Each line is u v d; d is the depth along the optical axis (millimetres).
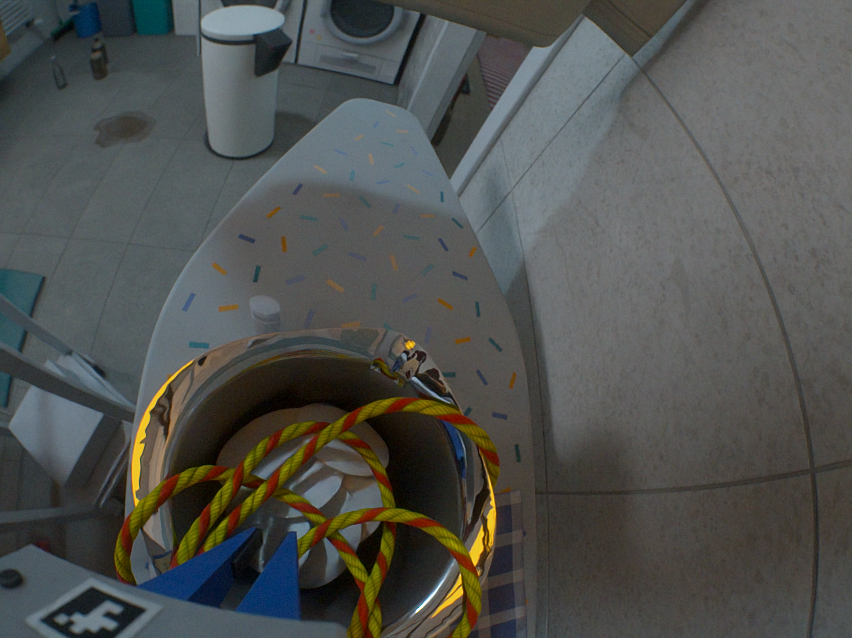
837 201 106
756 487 142
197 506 150
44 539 571
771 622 99
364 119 389
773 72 128
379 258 322
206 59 866
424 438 195
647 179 252
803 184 126
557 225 372
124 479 772
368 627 123
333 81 1706
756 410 154
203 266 258
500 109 508
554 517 309
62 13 1038
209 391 139
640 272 259
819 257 121
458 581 144
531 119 439
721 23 155
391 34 1502
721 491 164
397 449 238
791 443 128
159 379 216
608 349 285
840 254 108
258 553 160
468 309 337
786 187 138
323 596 170
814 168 117
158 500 108
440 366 304
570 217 351
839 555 80
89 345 850
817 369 120
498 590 246
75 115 1045
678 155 220
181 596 68
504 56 2700
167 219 1099
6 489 522
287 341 156
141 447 115
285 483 175
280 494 159
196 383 135
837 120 94
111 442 640
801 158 124
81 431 545
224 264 266
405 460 232
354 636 115
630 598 202
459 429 164
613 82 285
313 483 177
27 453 638
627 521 229
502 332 342
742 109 159
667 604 171
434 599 138
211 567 88
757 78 141
